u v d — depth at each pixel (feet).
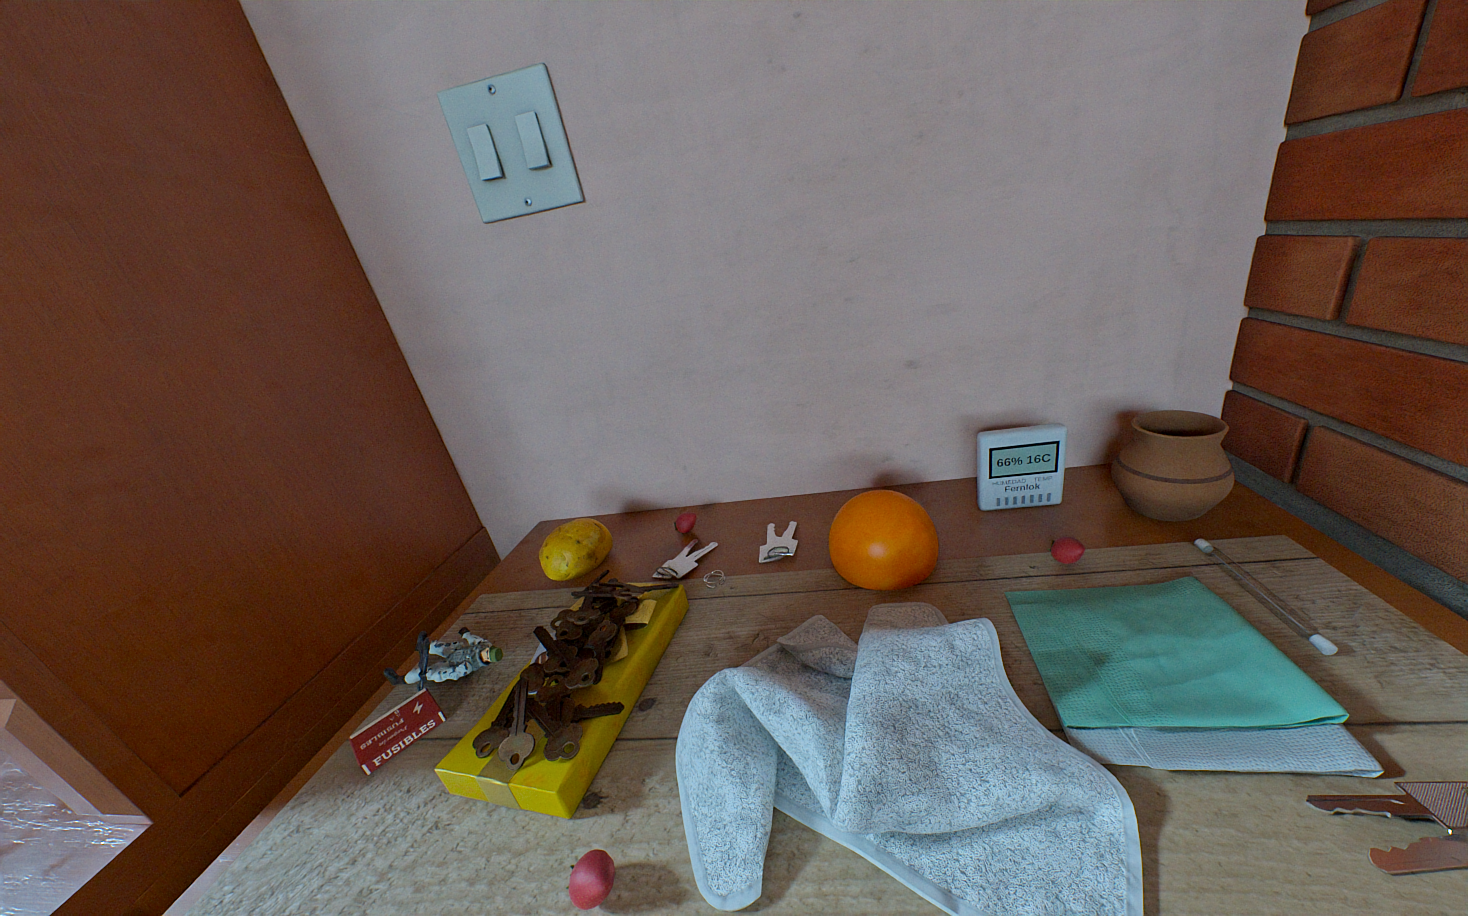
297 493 1.555
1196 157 1.443
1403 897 0.688
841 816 0.804
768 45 1.447
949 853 0.816
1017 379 1.764
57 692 1.043
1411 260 1.116
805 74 1.466
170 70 1.361
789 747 0.922
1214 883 0.736
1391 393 1.188
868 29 1.406
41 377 1.081
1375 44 1.144
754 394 1.898
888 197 1.574
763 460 2.010
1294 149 1.364
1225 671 0.996
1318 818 0.784
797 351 1.810
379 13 1.522
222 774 1.294
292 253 1.620
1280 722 0.882
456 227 1.763
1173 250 1.546
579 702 1.149
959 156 1.507
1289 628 1.095
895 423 1.883
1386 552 1.264
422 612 1.933
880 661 0.976
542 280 1.807
